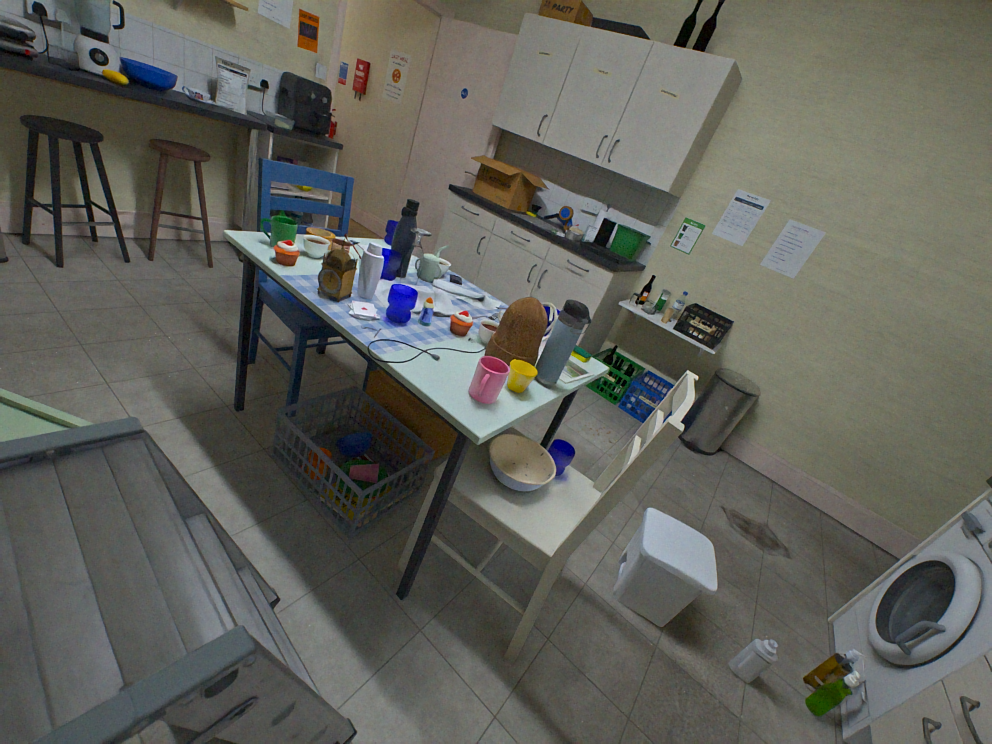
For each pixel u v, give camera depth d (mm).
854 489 2676
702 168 2804
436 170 3909
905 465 2509
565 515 1255
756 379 2868
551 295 2996
